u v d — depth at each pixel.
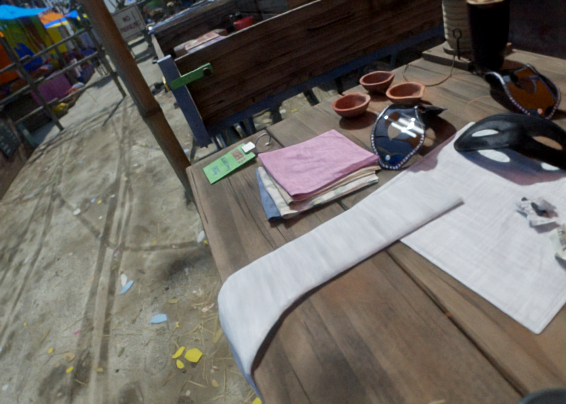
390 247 0.399
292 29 0.937
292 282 0.395
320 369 0.313
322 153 0.569
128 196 2.520
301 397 0.297
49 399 1.292
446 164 0.475
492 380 0.253
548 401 0.143
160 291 1.615
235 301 0.401
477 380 0.257
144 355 1.347
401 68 0.790
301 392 0.301
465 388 0.256
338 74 1.082
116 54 0.616
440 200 0.417
